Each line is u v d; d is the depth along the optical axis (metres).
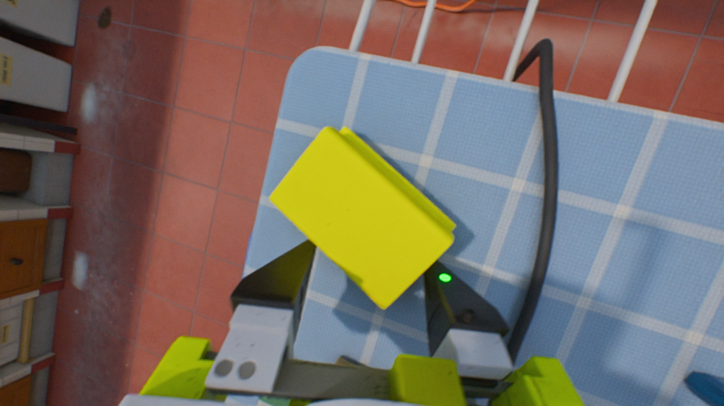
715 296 0.144
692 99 0.834
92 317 1.441
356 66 0.173
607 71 0.873
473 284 0.170
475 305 0.120
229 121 1.173
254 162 1.163
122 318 1.397
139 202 1.310
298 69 0.181
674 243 0.146
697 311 0.146
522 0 0.905
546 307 0.162
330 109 0.179
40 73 1.223
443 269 0.147
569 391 0.095
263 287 0.109
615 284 0.153
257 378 0.087
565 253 0.157
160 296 1.333
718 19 0.805
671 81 0.841
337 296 0.189
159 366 0.096
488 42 0.937
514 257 0.163
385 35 1.006
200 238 1.255
